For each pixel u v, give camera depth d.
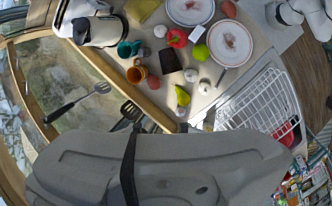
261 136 0.080
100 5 0.380
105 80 2.336
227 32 0.379
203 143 0.086
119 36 0.477
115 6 0.449
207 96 0.535
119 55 0.484
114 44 0.516
